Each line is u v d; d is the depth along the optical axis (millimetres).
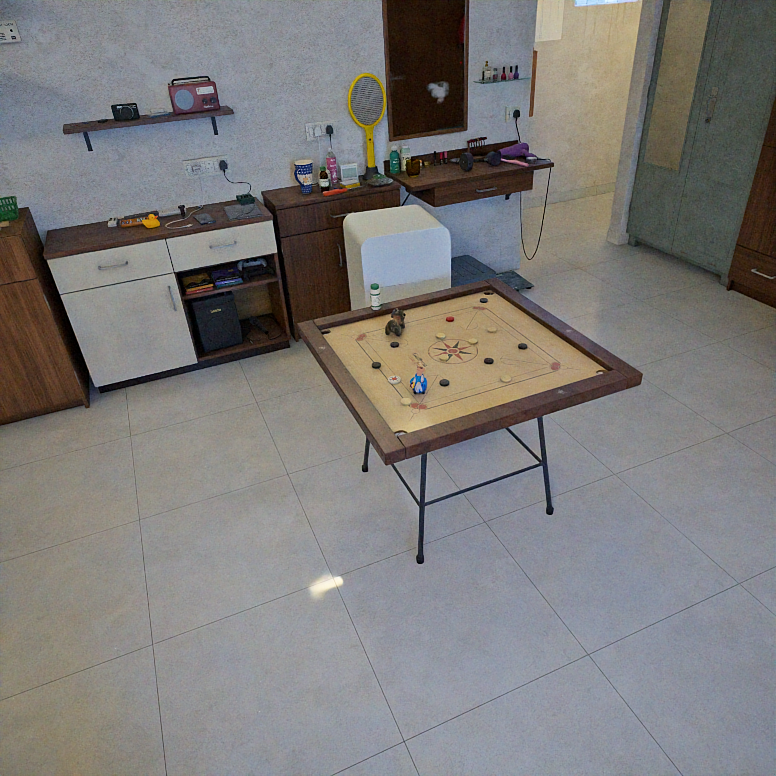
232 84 3025
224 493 2489
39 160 2865
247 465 2630
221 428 2868
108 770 1610
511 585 2034
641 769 1543
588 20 4769
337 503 2405
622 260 4296
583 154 5357
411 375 1966
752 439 2596
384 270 2632
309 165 3154
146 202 3134
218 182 3224
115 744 1665
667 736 1606
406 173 3479
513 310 2315
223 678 1810
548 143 5166
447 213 3849
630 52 5049
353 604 2005
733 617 1890
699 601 1944
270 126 3189
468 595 2010
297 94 3165
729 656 1783
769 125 3272
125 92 2866
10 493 2560
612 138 5394
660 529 2204
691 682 1724
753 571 2029
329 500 2422
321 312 3488
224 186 3245
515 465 2537
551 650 1829
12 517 2437
